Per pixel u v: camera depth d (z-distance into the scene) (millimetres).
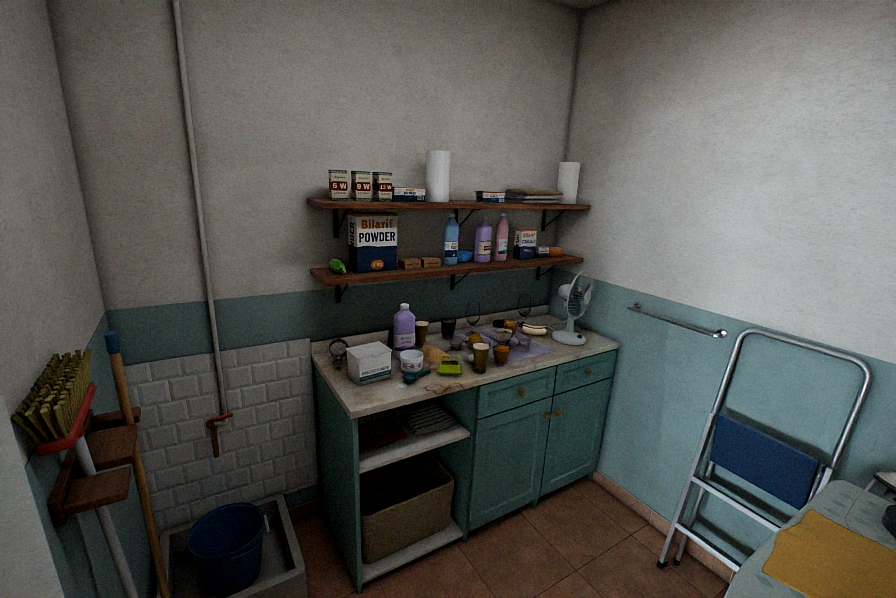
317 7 1566
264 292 1743
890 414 1363
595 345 2184
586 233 2353
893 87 1273
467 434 1854
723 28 1653
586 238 2357
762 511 1730
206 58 1432
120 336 1515
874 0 1284
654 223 2001
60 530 816
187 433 1719
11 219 785
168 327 1589
